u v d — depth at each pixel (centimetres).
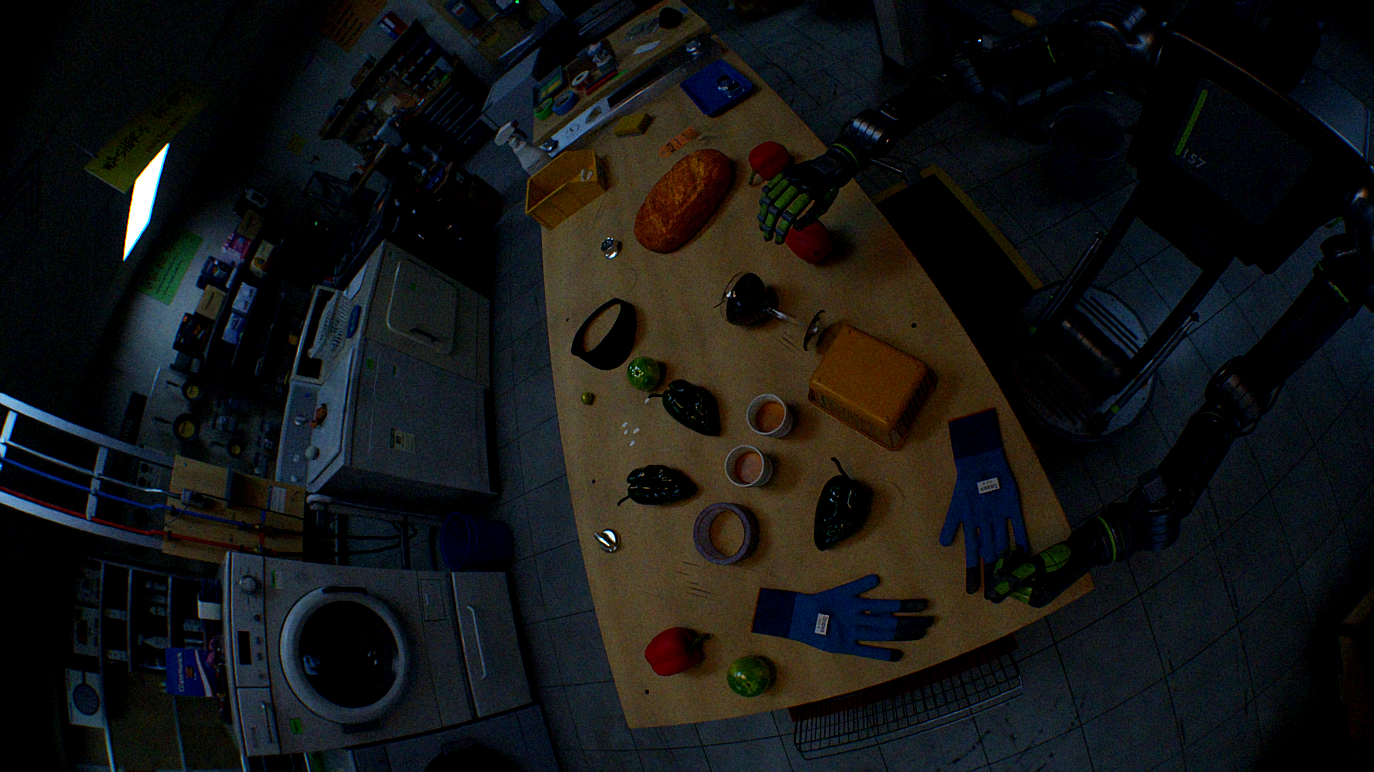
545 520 192.6
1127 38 28.5
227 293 248.6
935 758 94.1
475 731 121.7
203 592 67.3
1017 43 45.5
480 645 147.4
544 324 240.7
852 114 195.7
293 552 115.5
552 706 156.2
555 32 285.8
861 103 195.9
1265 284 82.6
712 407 75.2
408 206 226.7
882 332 66.3
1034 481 49.1
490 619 163.7
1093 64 35.8
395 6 285.0
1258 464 72.9
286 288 319.3
